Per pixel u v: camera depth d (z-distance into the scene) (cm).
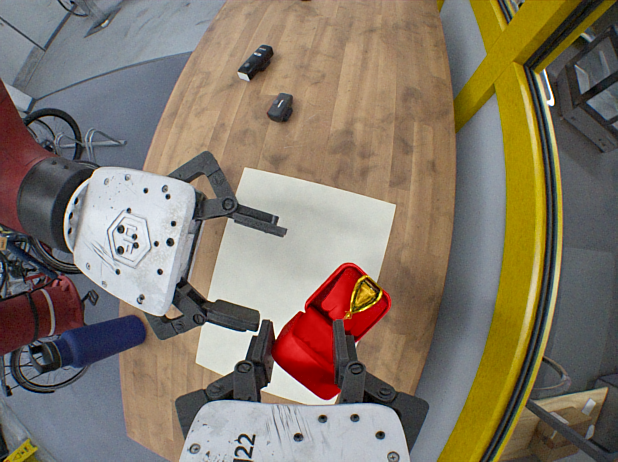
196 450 6.6
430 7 45.8
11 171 9.9
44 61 198.4
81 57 174.3
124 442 119.4
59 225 12.3
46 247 105.6
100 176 13.3
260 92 46.4
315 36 47.1
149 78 148.2
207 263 43.6
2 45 129.3
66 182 12.1
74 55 179.1
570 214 107.0
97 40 174.2
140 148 140.0
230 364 41.2
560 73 106.7
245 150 45.1
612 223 99.9
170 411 41.2
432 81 43.2
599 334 92.8
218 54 49.1
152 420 41.3
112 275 13.4
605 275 97.4
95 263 13.2
